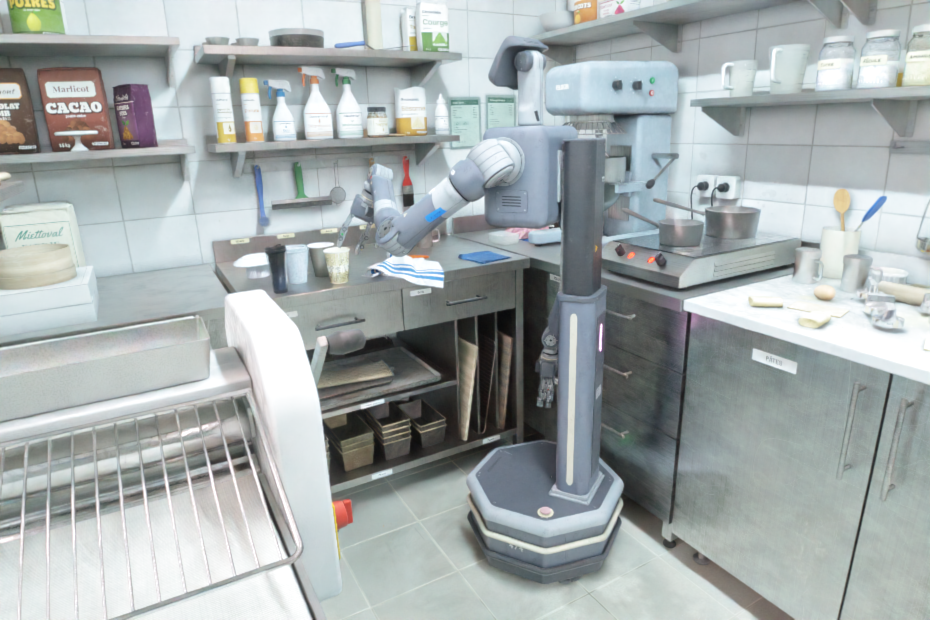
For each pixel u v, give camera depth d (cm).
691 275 169.8
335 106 240.8
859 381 126.5
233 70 203.2
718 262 174.4
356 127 232.6
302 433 72.0
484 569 188.7
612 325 195.2
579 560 177.6
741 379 153.6
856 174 181.9
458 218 277.9
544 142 149.1
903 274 165.0
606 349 199.9
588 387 169.2
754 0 185.7
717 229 196.7
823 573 141.3
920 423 116.7
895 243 175.4
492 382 240.4
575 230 158.5
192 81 212.7
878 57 151.4
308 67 217.8
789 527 147.9
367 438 216.2
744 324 146.8
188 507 77.1
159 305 173.9
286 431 70.9
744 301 159.5
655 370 181.3
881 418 123.7
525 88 159.2
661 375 179.4
